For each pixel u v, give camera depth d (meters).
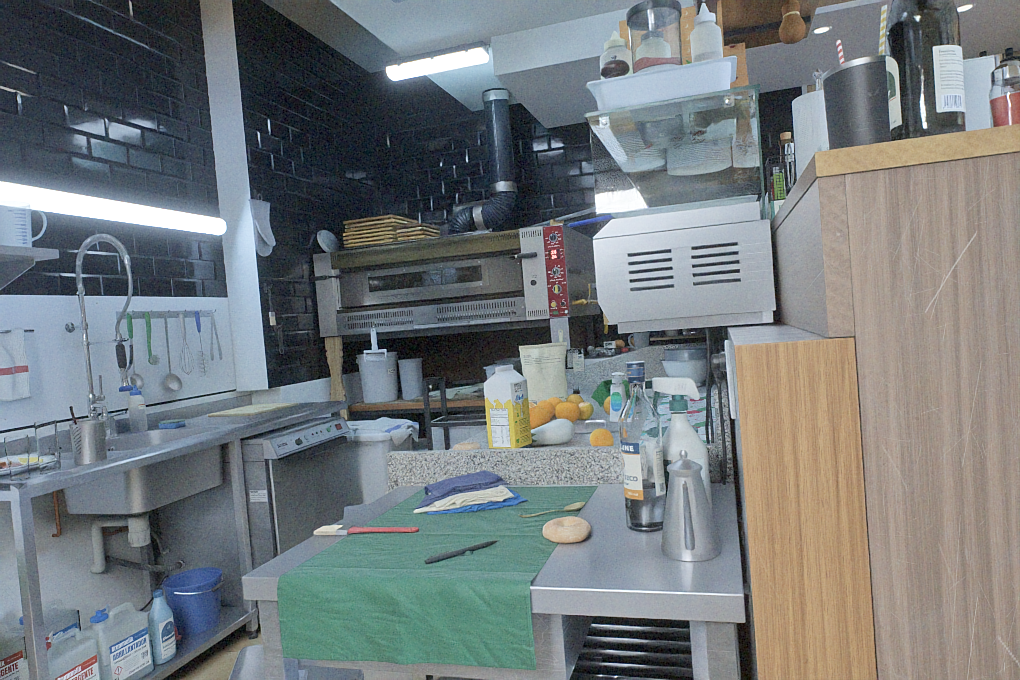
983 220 0.798
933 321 0.818
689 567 1.026
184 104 3.521
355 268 4.108
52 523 2.680
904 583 0.843
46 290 2.724
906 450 0.834
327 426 3.278
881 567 0.849
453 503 1.438
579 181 4.681
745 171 2.046
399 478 1.755
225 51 3.650
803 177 0.959
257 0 3.836
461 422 3.790
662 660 1.598
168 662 2.479
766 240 1.463
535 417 2.355
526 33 3.575
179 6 3.539
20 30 2.696
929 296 0.818
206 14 3.671
